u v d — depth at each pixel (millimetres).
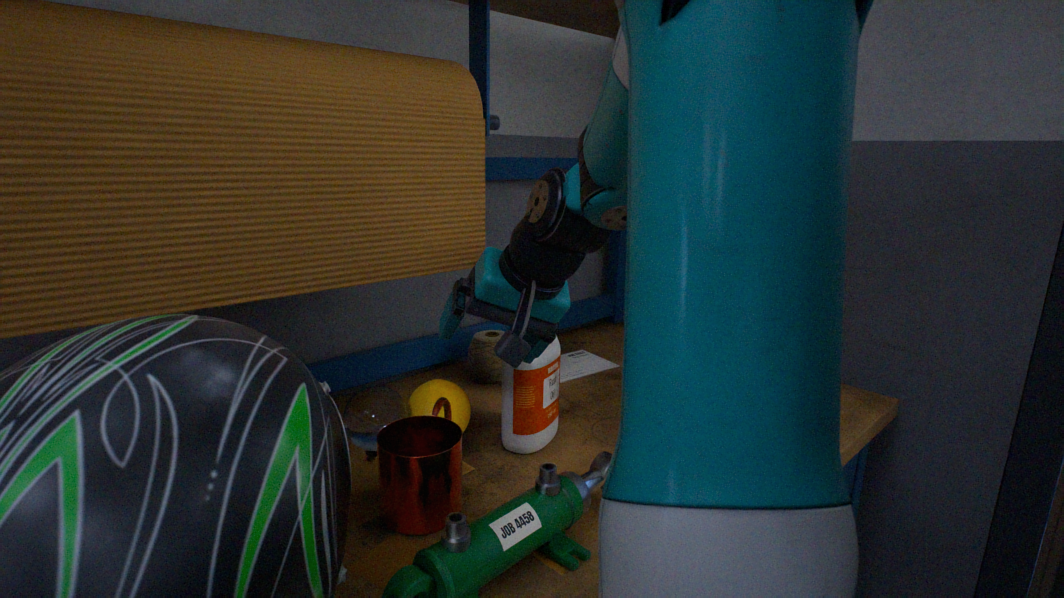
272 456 342
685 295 206
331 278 620
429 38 908
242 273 557
